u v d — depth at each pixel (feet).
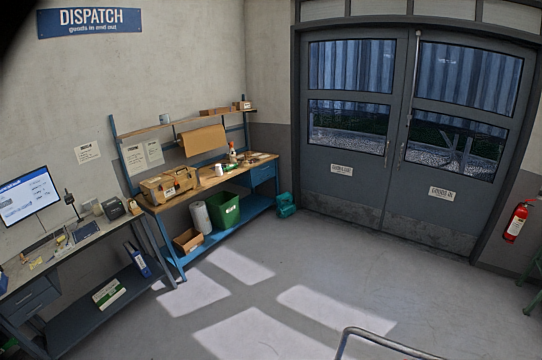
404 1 4.809
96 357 3.650
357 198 9.182
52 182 3.253
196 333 4.988
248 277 6.942
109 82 4.048
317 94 7.862
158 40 4.742
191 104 6.747
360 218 9.557
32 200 2.847
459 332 5.031
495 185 6.101
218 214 7.796
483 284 6.492
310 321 5.621
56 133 3.233
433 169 7.059
